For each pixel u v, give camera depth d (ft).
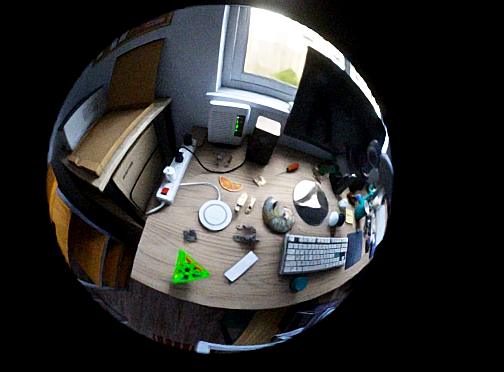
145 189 2.182
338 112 0.822
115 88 1.403
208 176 1.691
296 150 2.115
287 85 1.650
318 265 1.016
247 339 0.723
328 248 1.111
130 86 1.410
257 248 1.254
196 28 0.860
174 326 1.765
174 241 1.239
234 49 1.356
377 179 1.702
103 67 1.081
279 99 1.856
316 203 1.562
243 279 1.067
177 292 0.936
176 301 2.407
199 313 2.246
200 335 1.632
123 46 0.825
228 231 1.344
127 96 1.505
